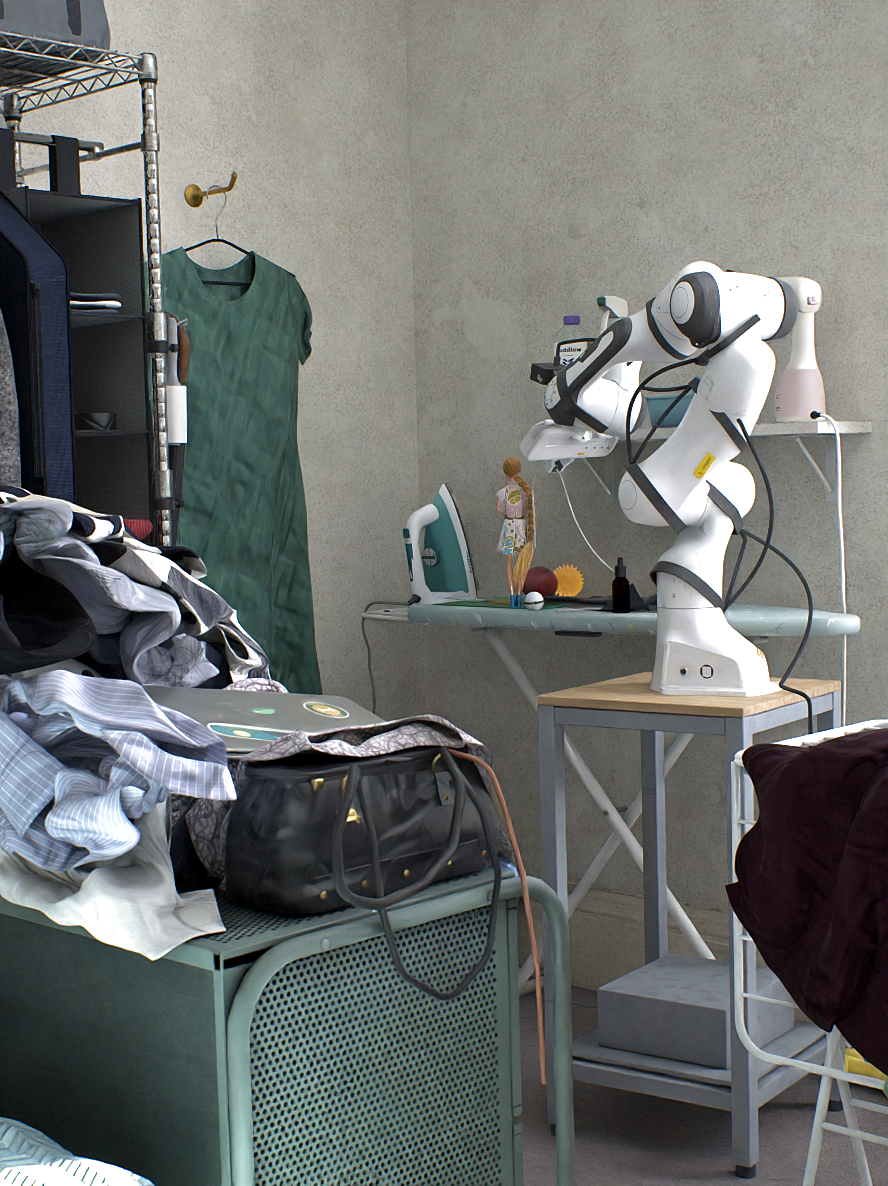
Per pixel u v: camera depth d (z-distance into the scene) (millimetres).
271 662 3818
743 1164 2863
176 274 3577
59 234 3248
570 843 3968
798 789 2053
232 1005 1677
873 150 3344
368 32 4065
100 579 1968
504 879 1960
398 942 1843
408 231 4173
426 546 3944
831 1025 2043
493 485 4056
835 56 3385
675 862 3772
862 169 3362
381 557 4136
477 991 1932
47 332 2815
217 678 2259
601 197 3791
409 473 4195
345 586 4057
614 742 3864
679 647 3007
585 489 3873
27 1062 1919
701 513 3015
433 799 1923
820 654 3495
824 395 3332
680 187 3650
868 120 3347
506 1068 1970
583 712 2980
